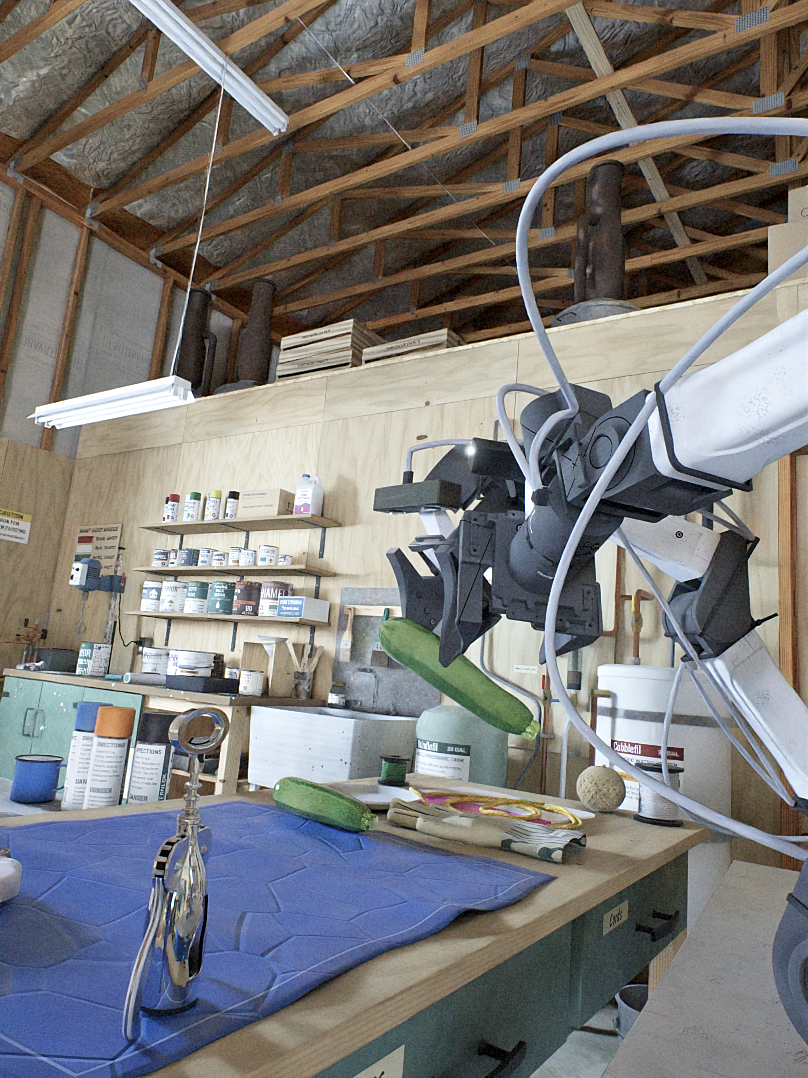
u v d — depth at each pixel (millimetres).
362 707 3592
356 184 5095
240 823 937
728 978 604
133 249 6106
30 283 5443
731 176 6796
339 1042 429
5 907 568
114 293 6045
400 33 4953
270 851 791
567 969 739
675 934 1079
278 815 1007
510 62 5330
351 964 516
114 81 4914
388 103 5380
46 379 5522
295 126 4598
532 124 5875
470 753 2839
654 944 990
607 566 3131
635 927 924
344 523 4006
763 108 4214
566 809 1185
